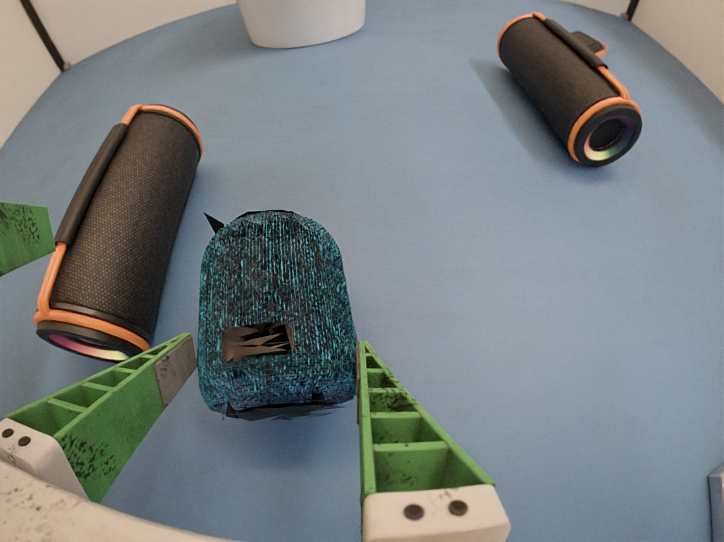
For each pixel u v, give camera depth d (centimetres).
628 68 44.7
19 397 20.3
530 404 20.2
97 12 52.1
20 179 36.6
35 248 8.8
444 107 35.1
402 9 52.4
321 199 29.0
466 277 24.9
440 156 31.1
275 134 33.7
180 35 55.1
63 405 7.6
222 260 15.9
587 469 17.6
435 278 25.0
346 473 18.8
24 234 8.1
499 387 21.0
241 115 36.1
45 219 9.8
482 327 23.0
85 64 58.9
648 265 24.7
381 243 26.6
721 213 27.8
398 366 22.0
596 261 25.2
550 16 55.2
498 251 25.9
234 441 19.8
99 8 51.3
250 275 15.3
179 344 14.1
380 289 24.7
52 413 7.6
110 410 8.7
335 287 17.3
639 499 15.8
